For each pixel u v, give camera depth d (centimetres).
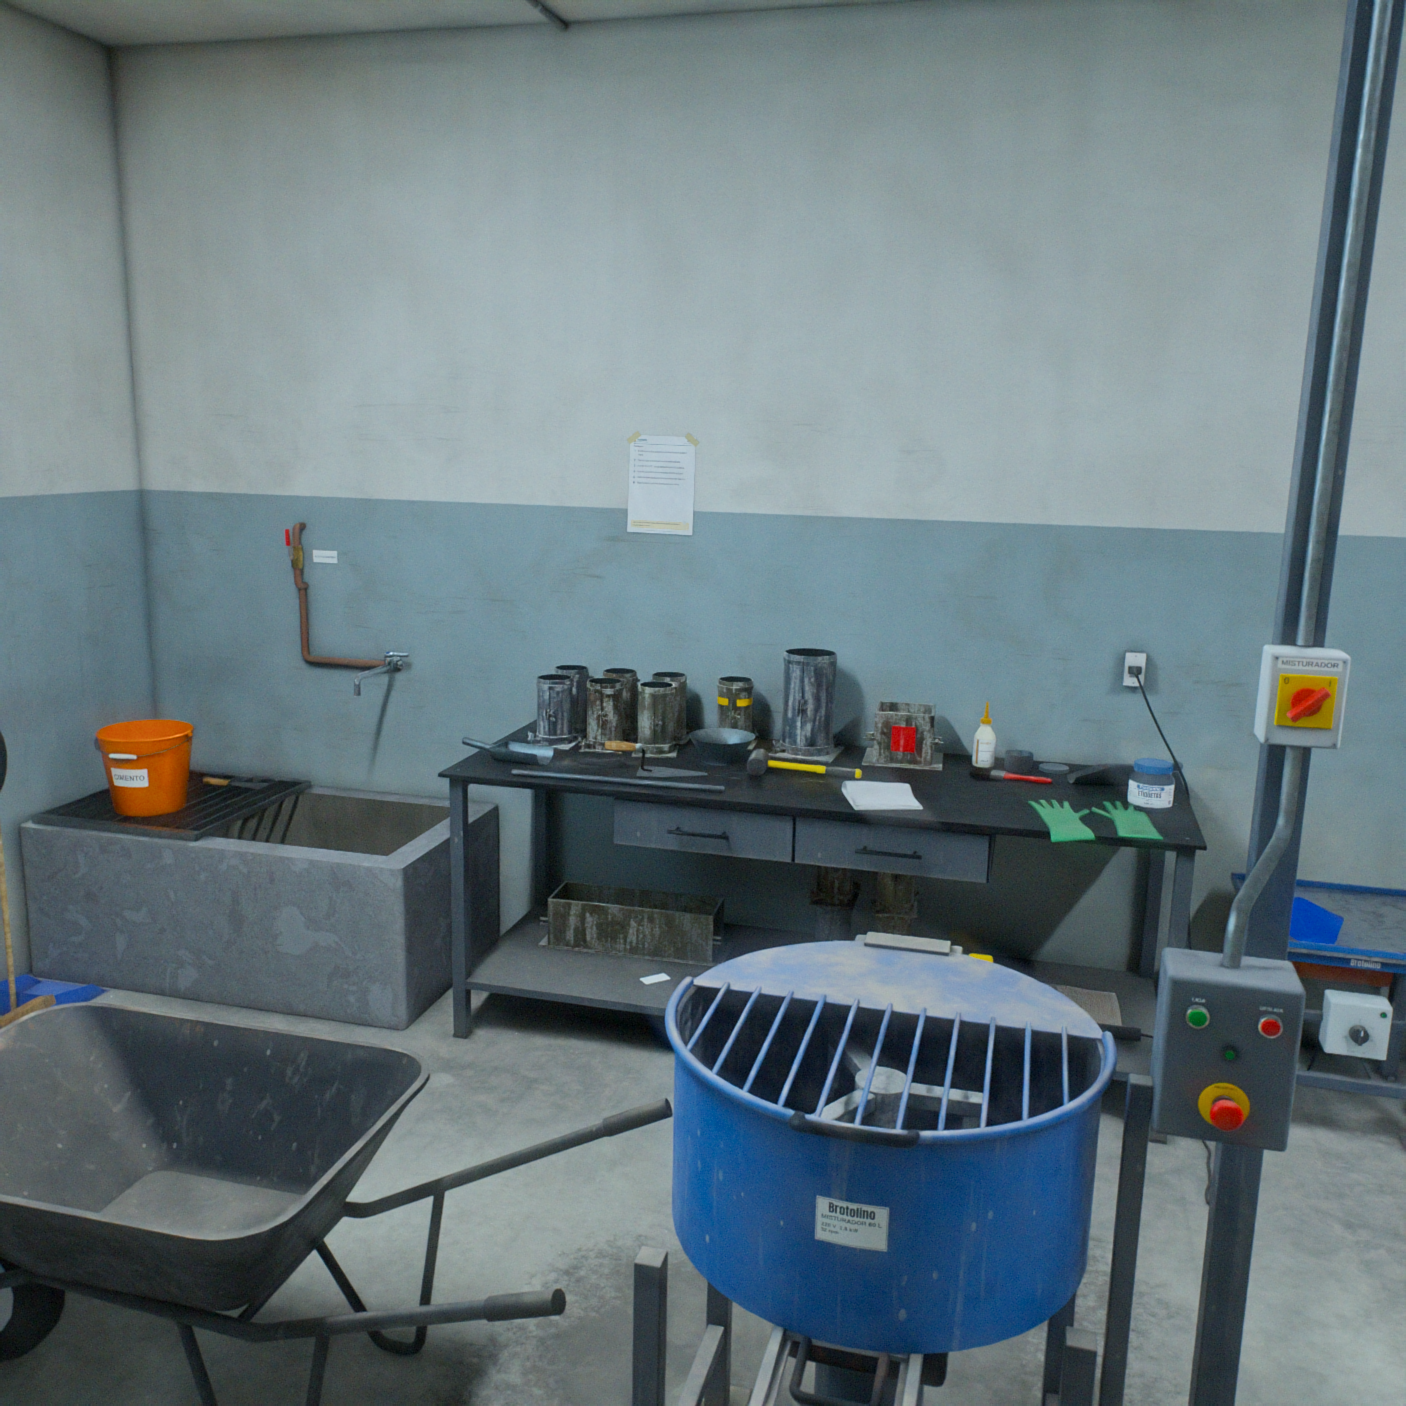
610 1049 371.5
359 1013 382.3
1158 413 359.9
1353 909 348.9
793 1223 164.8
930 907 404.1
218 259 424.0
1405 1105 351.0
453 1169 310.3
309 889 378.5
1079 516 370.5
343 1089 246.0
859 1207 160.9
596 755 381.0
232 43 408.6
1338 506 177.8
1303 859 372.8
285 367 425.3
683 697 397.4
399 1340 252.5
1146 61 344.3
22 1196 227.6
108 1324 255.6
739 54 370.2
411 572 427.8
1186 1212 300.0
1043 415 367.7
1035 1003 196.0
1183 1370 249.4
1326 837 370.0
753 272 380.8
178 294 430.2
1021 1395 241.8
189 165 420.3
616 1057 366.8
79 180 410.6
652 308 390.5
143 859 391.7
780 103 369.9
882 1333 163.8
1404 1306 269.6
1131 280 355.3
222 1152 247.5
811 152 370.3
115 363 431.7
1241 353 351.8
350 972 380.4
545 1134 326.4
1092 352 361.3
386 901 372.6
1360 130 167.0
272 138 411.2
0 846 371.2
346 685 442.2
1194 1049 163.5
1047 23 348.6
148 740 396.8
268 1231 191.3
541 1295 179.2
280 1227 192.8
